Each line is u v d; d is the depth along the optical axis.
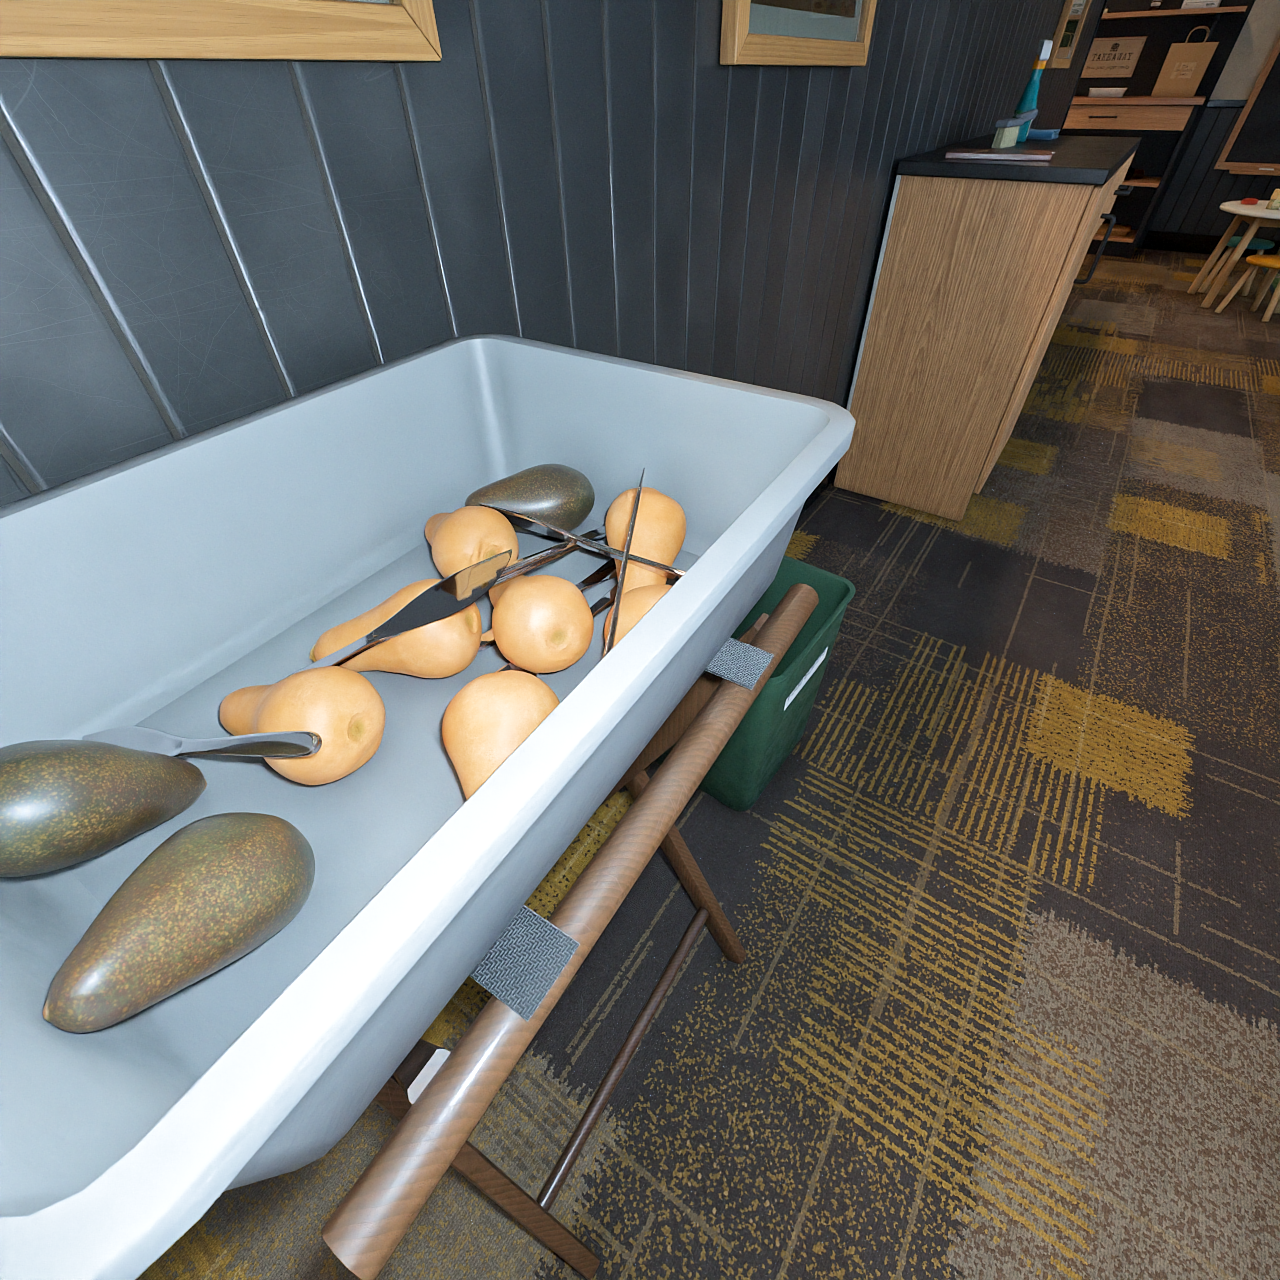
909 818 1.168
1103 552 1.806
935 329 1.675
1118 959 0.978
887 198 1.576
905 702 1.384
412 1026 0.244
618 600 0.380
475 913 0.246
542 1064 0.883
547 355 0.531
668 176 0.844
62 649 0.368
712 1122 0.831
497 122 0.604
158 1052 0.248
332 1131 0.222
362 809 0.351
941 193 1.503
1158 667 1.455
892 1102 0.845
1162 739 1.298
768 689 0.909
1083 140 1.864
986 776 1.235
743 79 0.900
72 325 0.407
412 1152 0.243
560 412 0.553
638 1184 0.786
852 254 1.522
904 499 2.000
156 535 0.393
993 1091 0.853
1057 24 2.412
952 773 1.242
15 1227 0.125
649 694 0.321
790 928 1.020
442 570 0.468
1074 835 1.137
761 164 1.026
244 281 0.480
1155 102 4.112
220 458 0.412
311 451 0.462
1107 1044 0.892
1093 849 1.116
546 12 0.605
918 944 0.998
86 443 0.436
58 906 0.304
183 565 0.410
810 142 1.136
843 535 1.890
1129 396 2.670
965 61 1.682
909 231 1.583
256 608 0.457
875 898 1.055
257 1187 0.788
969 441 1.789
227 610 0.441
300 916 0.306
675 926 1.024
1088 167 1.334
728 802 1.176
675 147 0.833
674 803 0.364
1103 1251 0.736
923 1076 0.867
